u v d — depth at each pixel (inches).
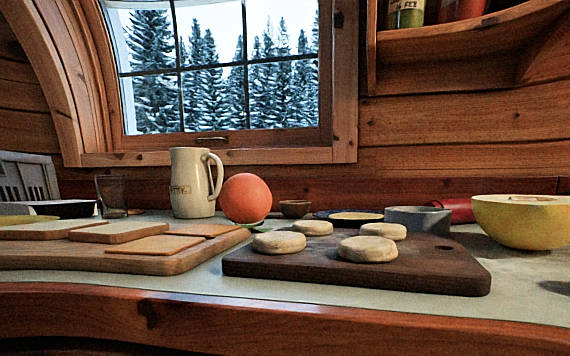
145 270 12.79
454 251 13.57
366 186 31.83
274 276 12.07
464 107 29.29
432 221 19.05
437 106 29.80
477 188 29.55
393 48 25.59
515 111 28.42
